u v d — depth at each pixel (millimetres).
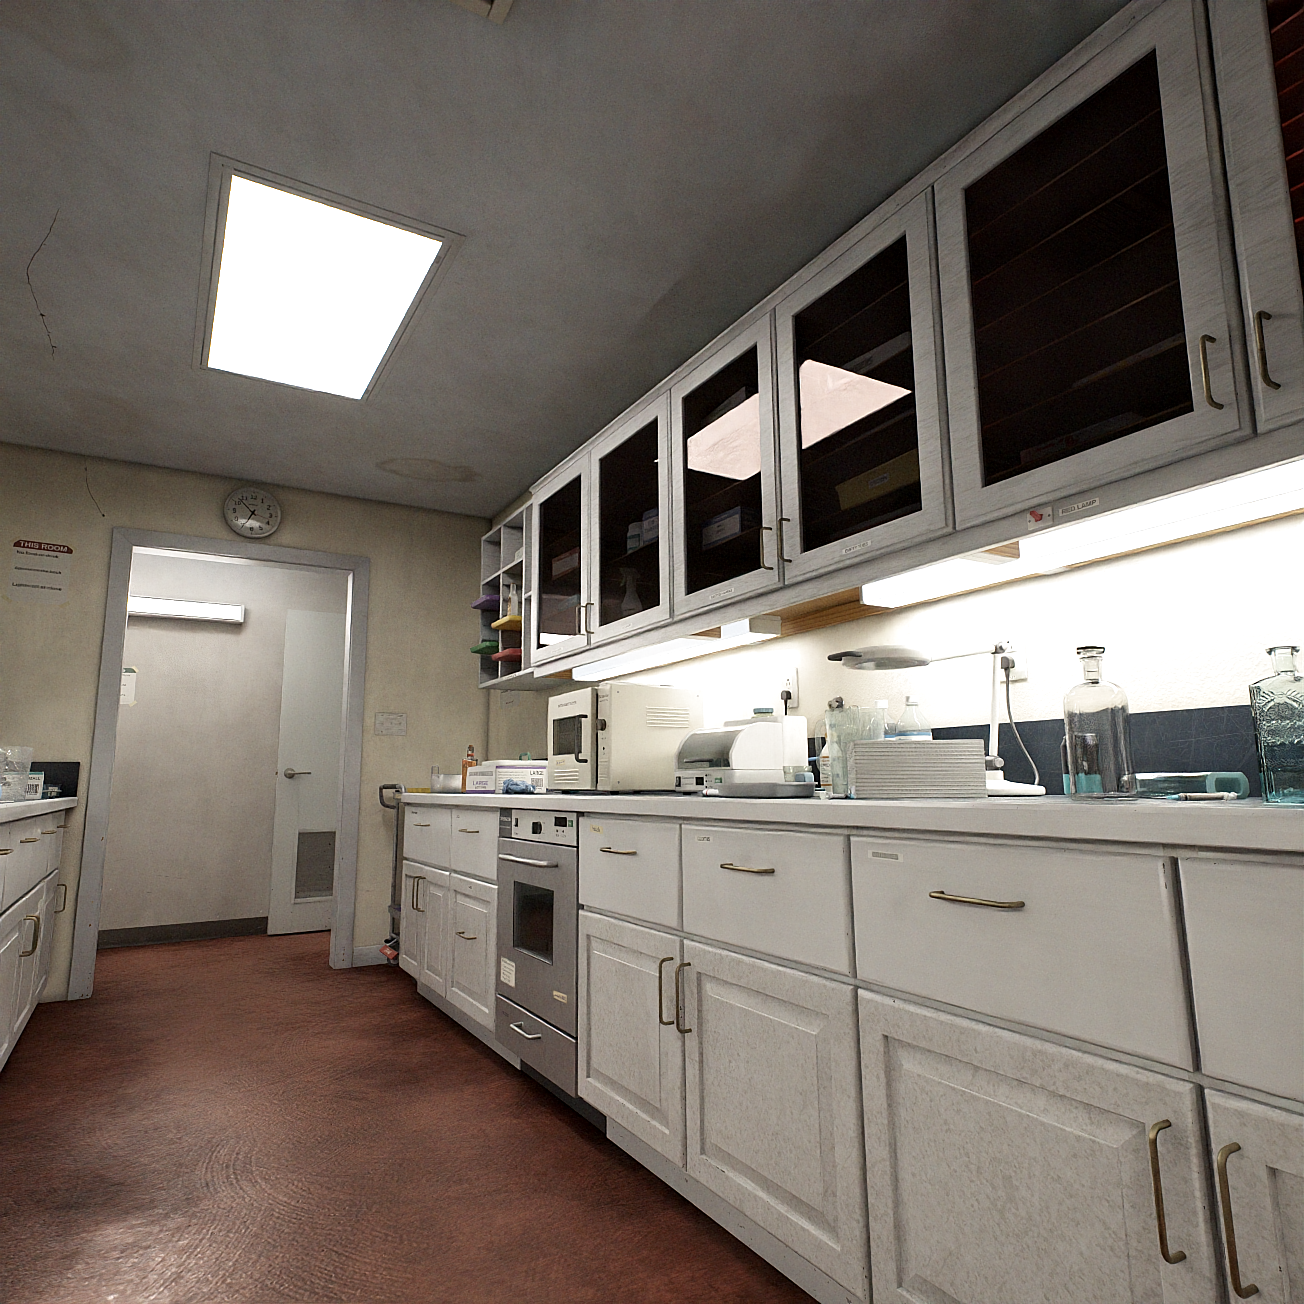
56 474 3909
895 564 1763
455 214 2322
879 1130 1272
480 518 4924
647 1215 1773
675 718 2586
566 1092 2381
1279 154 1179
